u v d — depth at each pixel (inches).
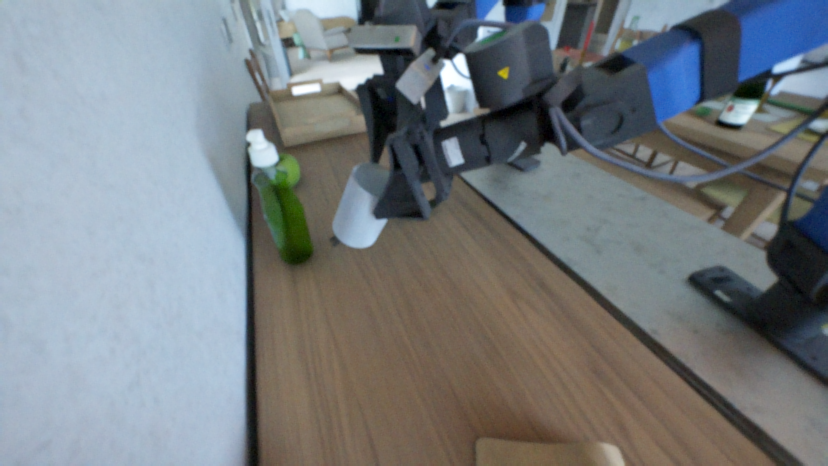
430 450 12.39
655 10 136.98
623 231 22.90
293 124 40.58
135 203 9.94
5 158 5.91
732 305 17.17
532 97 10.90
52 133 7.26
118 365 7.29
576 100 10.61
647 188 56.42
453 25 18.05
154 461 7.58
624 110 9.94
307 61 246.06
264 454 12.46
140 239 9.65
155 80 14.55
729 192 54.81
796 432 12.76
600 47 163.52
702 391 14.82
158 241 10.70
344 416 13.45
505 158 12.38
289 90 48.28
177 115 16.23
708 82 9.45
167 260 10.95
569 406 13.48
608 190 27.23
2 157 5.85
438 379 14.56
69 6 9.35
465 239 22.24
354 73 209.13
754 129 47.61
